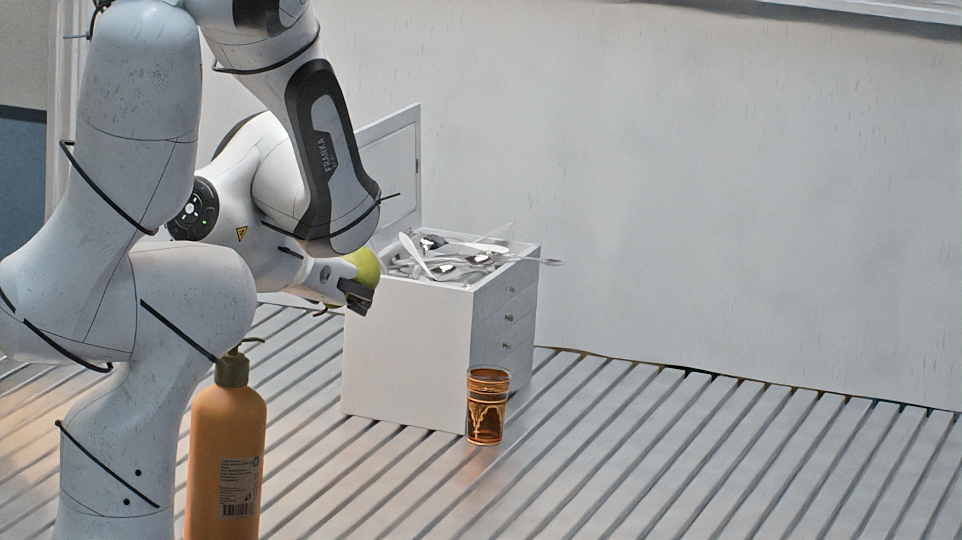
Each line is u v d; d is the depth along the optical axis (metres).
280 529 2.769
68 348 2.300
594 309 3.466
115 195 2.249
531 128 3.429
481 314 3.107
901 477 3.061
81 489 2.358
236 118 3.563
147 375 2.345
